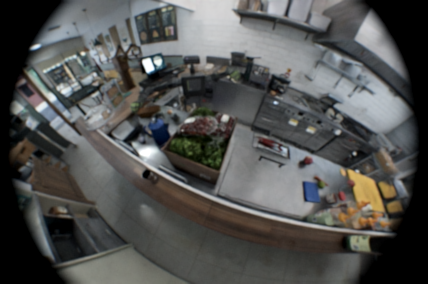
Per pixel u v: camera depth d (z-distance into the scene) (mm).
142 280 417
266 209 468
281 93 1476
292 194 510
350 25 314
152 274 531
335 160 1647
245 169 612
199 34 1533
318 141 1547
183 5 948
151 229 975
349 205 365
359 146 1107
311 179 617
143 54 2171
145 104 1047
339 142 1261
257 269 742
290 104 1337
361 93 987
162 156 686
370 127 1182
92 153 1513
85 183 1135
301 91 1533
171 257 804
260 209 491
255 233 318
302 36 985
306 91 1578
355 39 316
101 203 1025
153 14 1313
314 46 997
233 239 987
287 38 1110
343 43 667
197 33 1525
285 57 1344
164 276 571
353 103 1179
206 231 1040
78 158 1384
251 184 553
